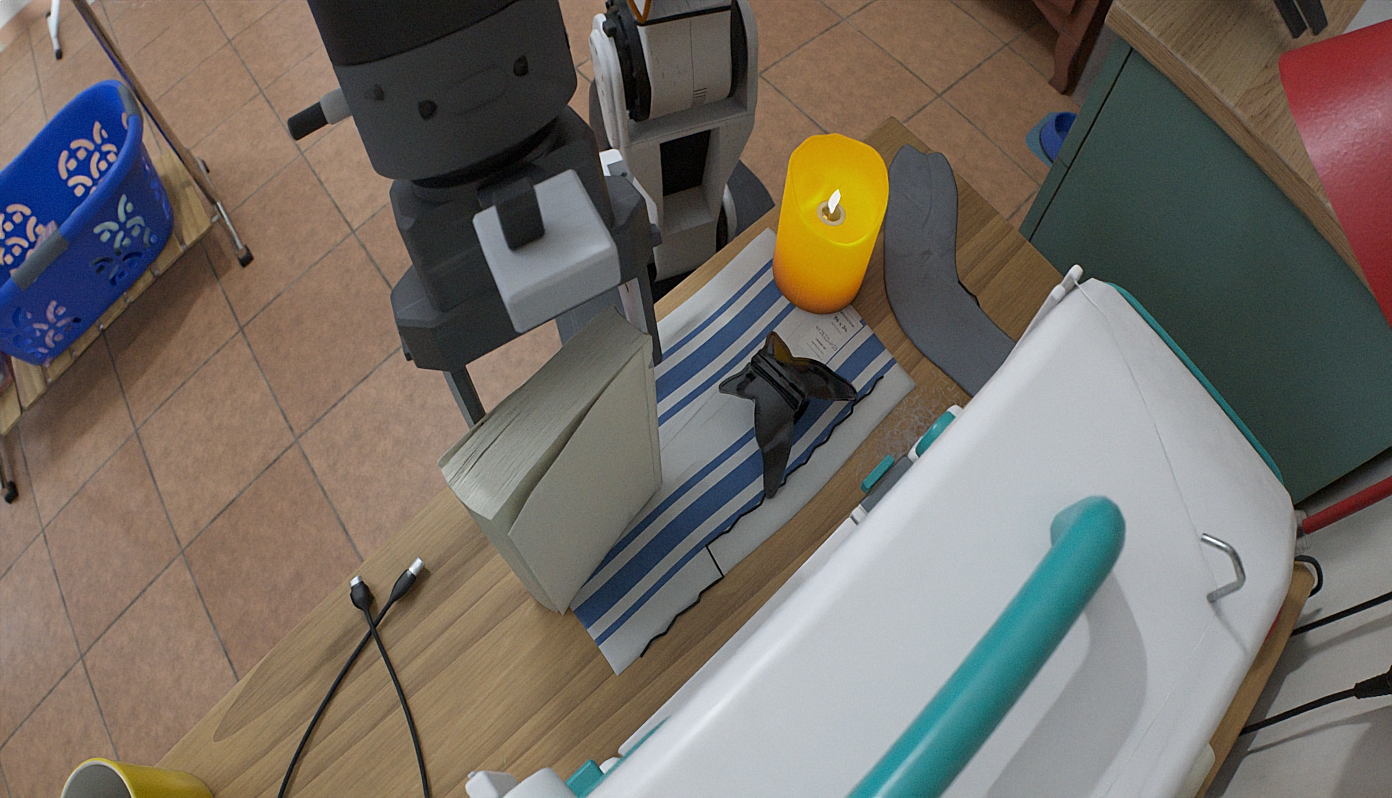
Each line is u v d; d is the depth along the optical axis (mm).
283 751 460
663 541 502
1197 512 202
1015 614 158
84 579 1284
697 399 536
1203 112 511
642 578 495
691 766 184
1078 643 191
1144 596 194
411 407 1383
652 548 501
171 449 1374
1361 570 464
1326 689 415
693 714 192
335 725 466
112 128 1321
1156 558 197
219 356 1442
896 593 197
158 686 1212
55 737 1176
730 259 576
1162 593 194
